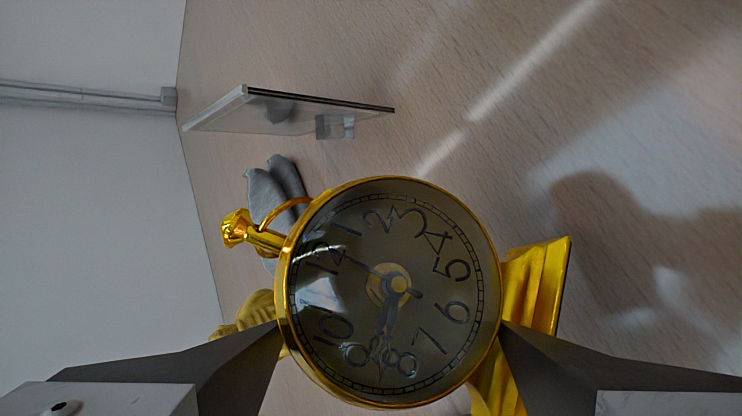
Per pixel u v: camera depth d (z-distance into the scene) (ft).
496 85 0.696
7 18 2.267
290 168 1.373
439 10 0.789
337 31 1.109
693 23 0.465
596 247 0.580
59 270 2.228
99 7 2.420
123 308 2.297
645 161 0.518
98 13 2.449
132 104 3.036
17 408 0.209
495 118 0.704
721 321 0.469
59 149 2.628
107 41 2.631
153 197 2.805
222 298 2.545
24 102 2.649
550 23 0.605
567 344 0.316
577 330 0.616
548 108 0.621
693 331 0.493
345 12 1.067
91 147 2.762
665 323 0.517
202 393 0.237
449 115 0.793
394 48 0.913
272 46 1.496
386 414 1.085
